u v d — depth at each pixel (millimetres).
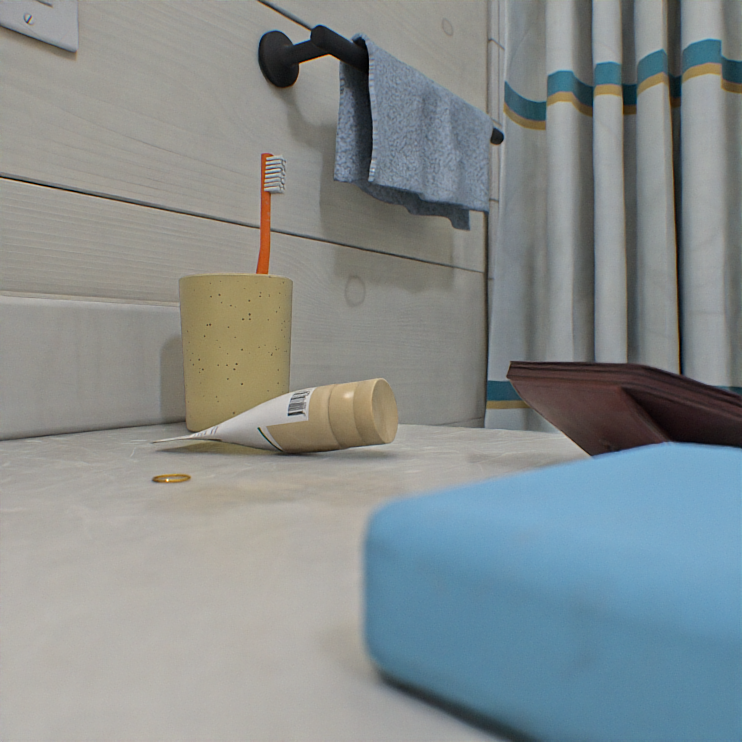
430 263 874
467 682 94
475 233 971
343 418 335
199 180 570
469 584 94
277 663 117
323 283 701
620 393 235
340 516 222
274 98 640
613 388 237
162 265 541
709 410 235
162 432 461
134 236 520
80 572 166
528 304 999
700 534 88
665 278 824
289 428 345
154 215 534
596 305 882
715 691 71
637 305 919
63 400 450
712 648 71
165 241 543
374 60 620
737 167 853
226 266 595
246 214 613
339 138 649
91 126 490
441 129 724
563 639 84
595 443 292
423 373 861
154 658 119
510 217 963
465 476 292
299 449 351
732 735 70
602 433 273
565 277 887
